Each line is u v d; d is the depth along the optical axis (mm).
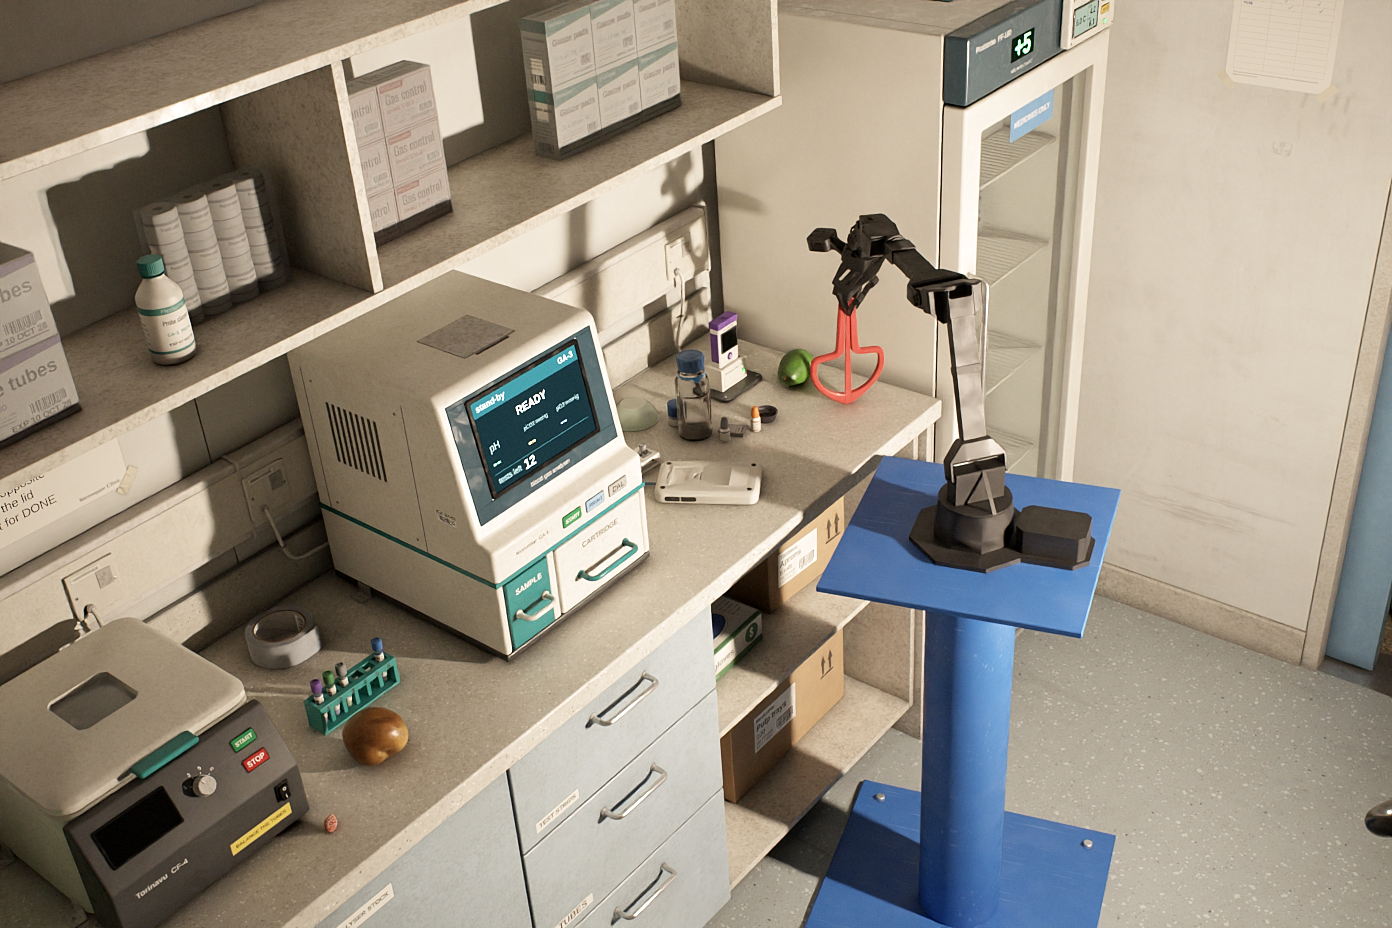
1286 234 3170
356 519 2502
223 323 2153
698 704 2676
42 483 2192
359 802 2166
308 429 2469
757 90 2842
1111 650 3716
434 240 2355
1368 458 3338
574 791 2450
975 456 2519
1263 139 3111
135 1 2092
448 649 2450
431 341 2366
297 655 2437
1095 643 3743
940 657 2685
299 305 2186
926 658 2735
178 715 2033
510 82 2687
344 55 2033
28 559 2212
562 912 2528
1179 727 3470
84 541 2247
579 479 2441
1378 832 1921
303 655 2445
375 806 2157
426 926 2251
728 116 2749
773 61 2789
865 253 2708
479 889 2327
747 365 3200
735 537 2662
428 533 2376
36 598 2199
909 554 2577
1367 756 3352
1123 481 3713
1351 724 3440
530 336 2361
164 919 2006
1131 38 3193
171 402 1980
